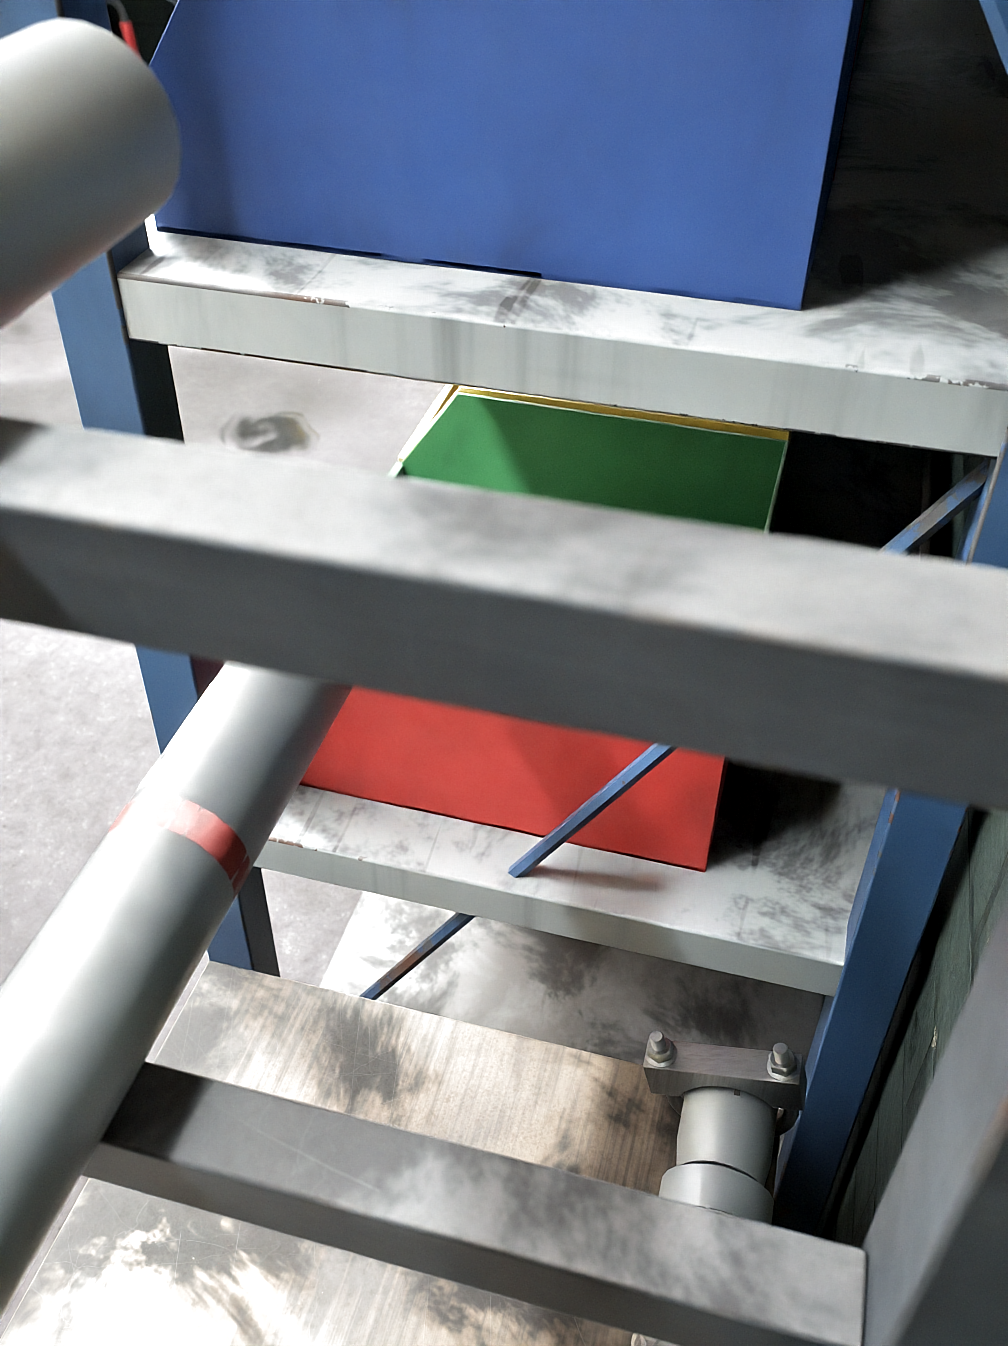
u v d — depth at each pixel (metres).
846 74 0.526
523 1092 0.735
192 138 0.553
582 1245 0.366
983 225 0.601
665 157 0.502
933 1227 0.287
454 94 0.509
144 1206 0.681
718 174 0.500
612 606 0.206
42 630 1.733
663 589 0.209
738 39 0.468
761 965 0.729
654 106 0.491
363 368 0.547
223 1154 0.387
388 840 0.778
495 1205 0.375
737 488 0.932
